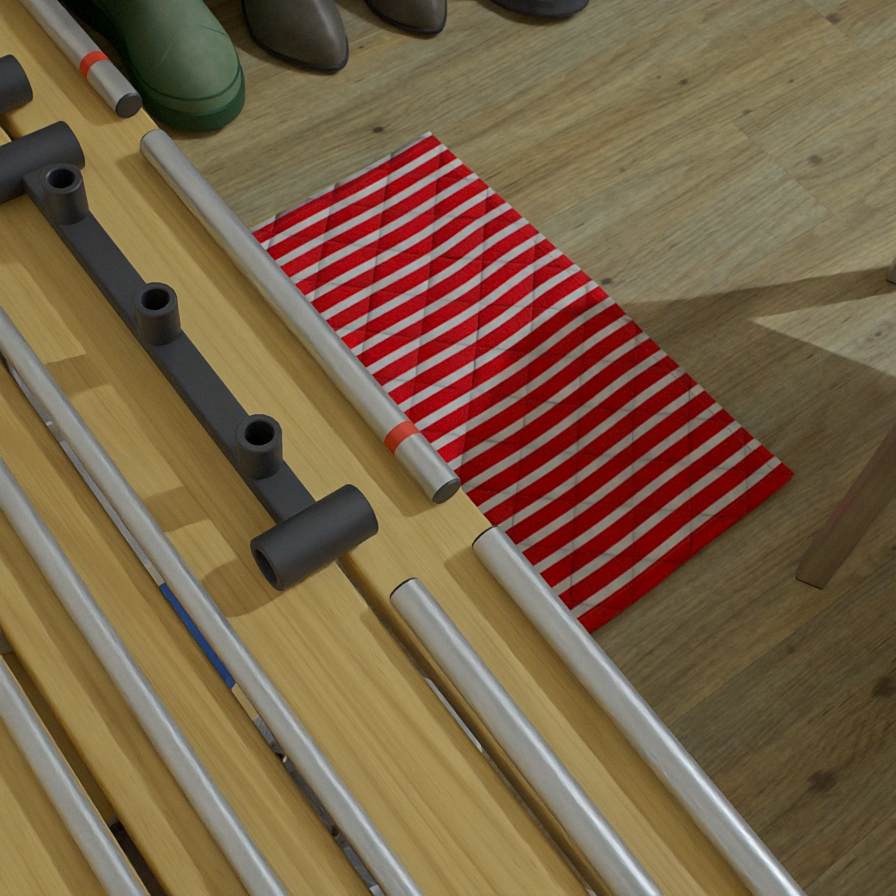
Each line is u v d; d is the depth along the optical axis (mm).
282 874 506
